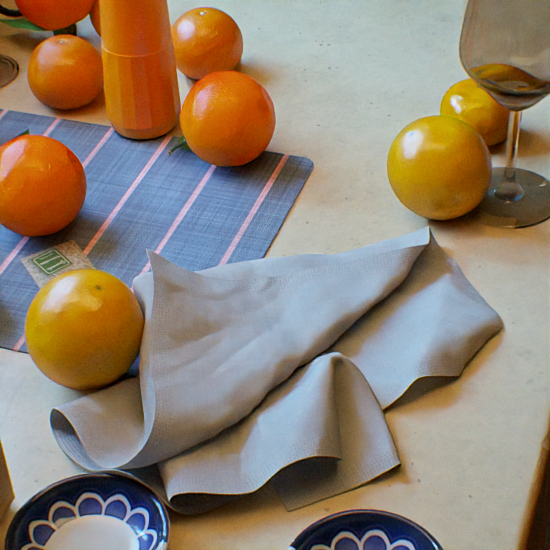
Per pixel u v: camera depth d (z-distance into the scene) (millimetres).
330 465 808
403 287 939
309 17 1263
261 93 1034
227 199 1033
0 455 766
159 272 874
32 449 834
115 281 845
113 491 780
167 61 1070
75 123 1131
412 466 808
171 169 1069
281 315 906
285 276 933
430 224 999
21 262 982
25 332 847
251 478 786
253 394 829
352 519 749
